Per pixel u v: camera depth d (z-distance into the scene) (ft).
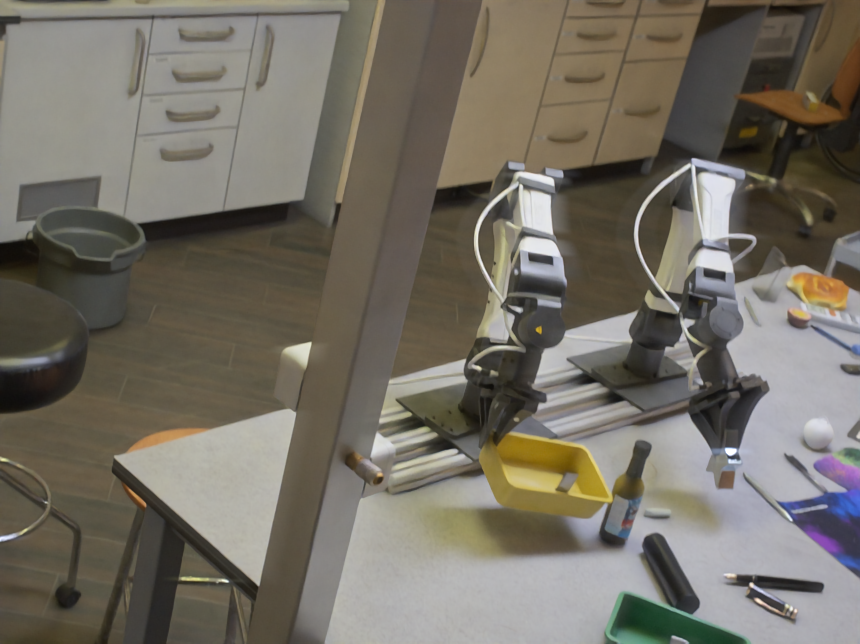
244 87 15.139
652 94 20.369
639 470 7.106
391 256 5.118
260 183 15.961
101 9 13.333
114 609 9.394
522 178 7.369
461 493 7.364
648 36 19.591
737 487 8.078
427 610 6.432
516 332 6.951
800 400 9.289
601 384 8.606
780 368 9.666
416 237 5.170
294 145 16.064
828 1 22.737
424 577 6.648
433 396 7.955
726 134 22.530
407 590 6.530
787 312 10.393
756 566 7.386
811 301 10.753
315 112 16.059
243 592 6.692
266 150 15.791
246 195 15.892
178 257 15.253
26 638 9.557
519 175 7.425
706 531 7.580
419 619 6.361
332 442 5.403
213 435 7.316
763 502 7.994
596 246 18.326
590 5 18.383
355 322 5.201
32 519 10.704
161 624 7.324
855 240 11.871
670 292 8.414
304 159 16.281
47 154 13.752
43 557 10.342
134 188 14.710
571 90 18.942
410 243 5.161
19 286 9.190
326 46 15.709
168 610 7.312
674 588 6.851
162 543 7.035
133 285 14.442
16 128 13.370
